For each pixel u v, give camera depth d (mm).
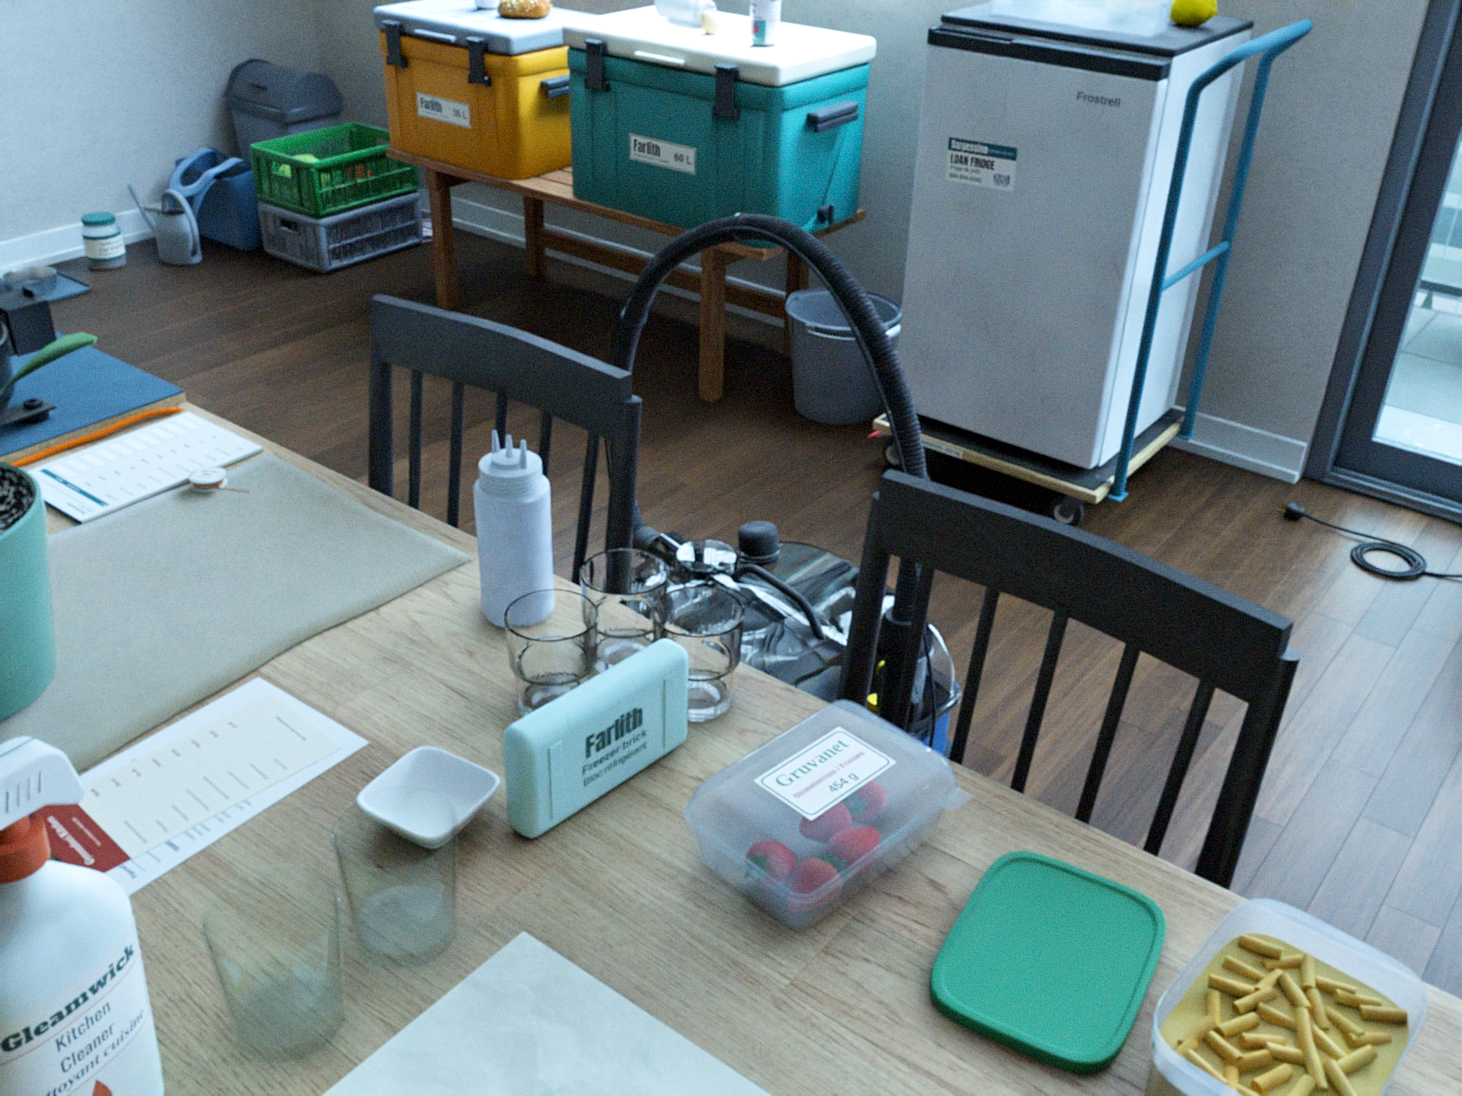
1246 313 3112
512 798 1000
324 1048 853
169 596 1280
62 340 1037
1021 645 2576
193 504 1428
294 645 1222
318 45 4728
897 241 3605
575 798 1027
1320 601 2735
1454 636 2640
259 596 1283
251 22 4506
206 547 1357
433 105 3660
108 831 1011
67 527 1388
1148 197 2591
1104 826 2153
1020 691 2452
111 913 731
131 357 3617
